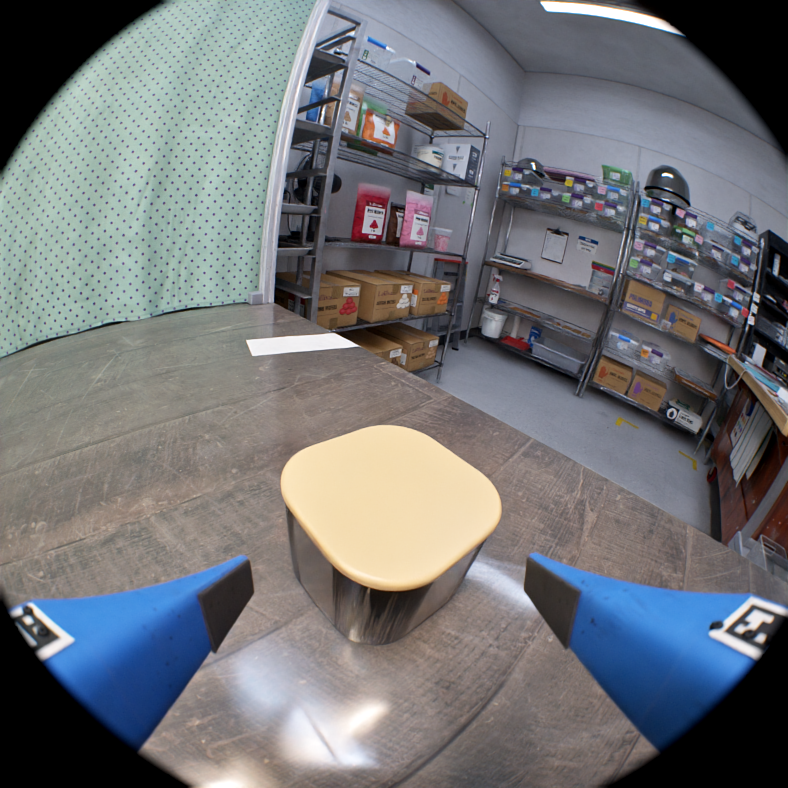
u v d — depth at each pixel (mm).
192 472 251
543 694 125
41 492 159
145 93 317
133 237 474
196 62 348
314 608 172
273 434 323
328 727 103
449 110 1325
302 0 369
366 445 198
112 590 130
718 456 1466
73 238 371
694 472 1744
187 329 538
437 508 160
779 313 1306
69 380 314
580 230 2620
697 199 1735
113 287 496
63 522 150
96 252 434
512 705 121
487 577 212
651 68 1150
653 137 1779
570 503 293
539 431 1990
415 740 101
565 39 1379
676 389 2358
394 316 1757
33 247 302
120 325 513
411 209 1592
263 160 608
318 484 162
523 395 2443
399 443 205
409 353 2021
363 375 479
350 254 1931
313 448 186
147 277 535
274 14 363
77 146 269
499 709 119
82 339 430
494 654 155
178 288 615
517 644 162
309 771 73
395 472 180
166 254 558
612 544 244
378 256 2110
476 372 2696
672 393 2392
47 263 346
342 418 372
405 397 440
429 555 133
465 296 3171
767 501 441
